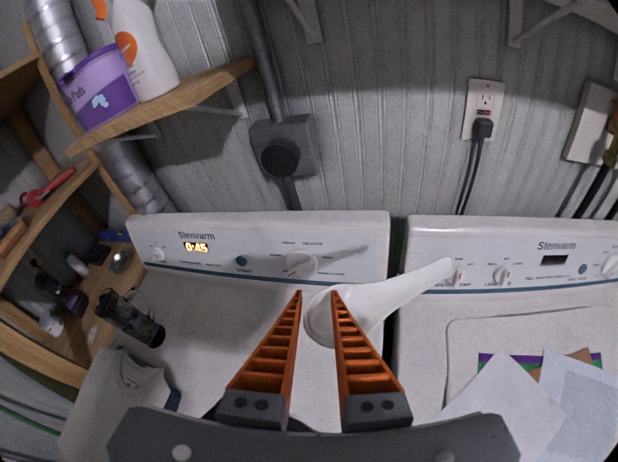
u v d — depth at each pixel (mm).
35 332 516
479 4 197
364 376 81
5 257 294
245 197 597
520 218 332
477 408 272
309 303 155
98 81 239
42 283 473
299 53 326
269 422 62
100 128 273
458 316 404
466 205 449
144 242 581
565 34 159
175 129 474
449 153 398
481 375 307
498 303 394
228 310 522
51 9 177
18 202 509
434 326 405
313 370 401
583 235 273
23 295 514
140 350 475
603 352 215
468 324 382
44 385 483
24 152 509
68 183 455
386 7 246
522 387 262
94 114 278
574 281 312
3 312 398
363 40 292
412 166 440
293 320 129
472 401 284
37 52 247
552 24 161
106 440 273
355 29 282
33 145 523
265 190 567
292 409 356
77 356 496
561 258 306
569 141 277
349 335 119
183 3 268
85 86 239
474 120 332
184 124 461
